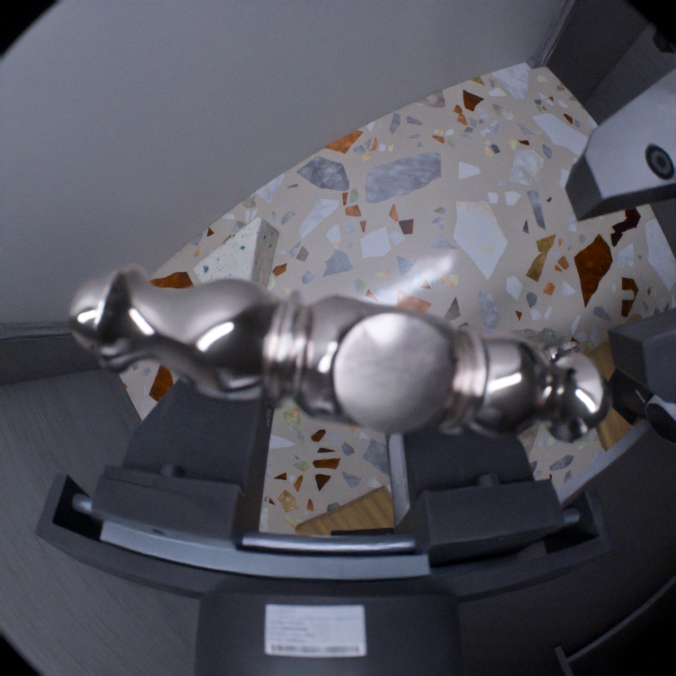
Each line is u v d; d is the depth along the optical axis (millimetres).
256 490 85
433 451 83
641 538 1211
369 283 433
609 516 1245
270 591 54
